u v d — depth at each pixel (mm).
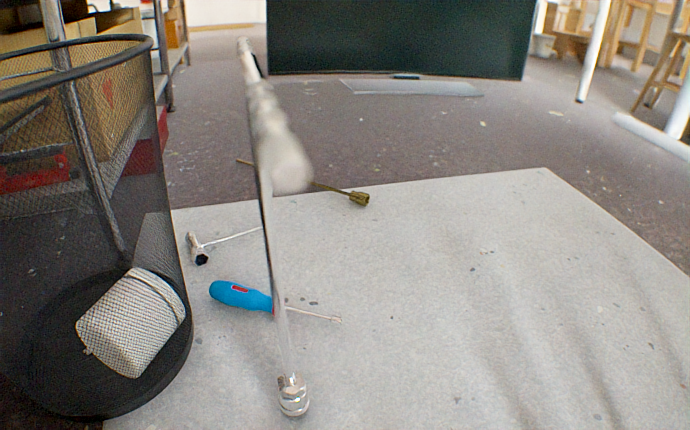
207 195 744
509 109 1356
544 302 513
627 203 784
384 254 600
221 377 404
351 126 1091
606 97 1790
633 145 1148
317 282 546
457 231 663
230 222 663
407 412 376
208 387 391
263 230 232
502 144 1038
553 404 372
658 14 3816
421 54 1530
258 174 209
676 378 383
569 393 383
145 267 517
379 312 500
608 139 1172
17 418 321
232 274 551
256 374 411
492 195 778
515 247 627
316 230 652
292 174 88
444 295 527
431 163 902
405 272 564
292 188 90
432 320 489
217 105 1246
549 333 465
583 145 1092
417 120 1165
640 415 347
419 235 650
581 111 1455
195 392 384
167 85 1135
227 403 376
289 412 351
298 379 343
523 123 1223
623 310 493
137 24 794
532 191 802
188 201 722
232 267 564
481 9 1447
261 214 225
